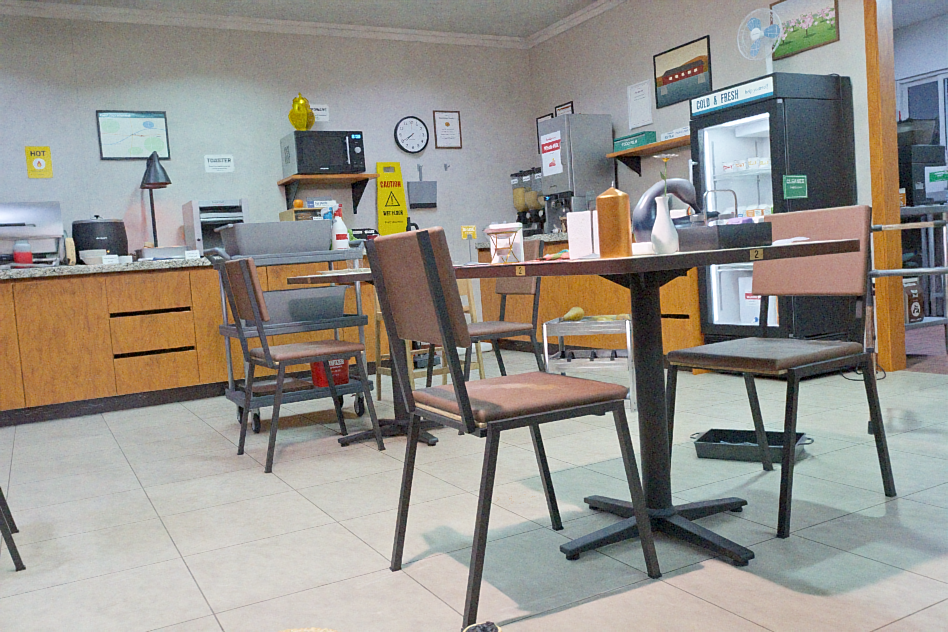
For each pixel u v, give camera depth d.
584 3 6.197
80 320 4.876
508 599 1.832
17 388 4.728
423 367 5.987
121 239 5.241
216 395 5.330
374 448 3.459
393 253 1.887
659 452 2.134
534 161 7.168
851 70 4.408
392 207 6.482
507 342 6.761
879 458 2.325
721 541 1.981
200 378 5.212
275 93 6.076
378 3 5.835
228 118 5.919
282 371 3.186
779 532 2.086
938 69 6.997
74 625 1.867
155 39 5.672
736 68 5.103
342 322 4.100
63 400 4.843
